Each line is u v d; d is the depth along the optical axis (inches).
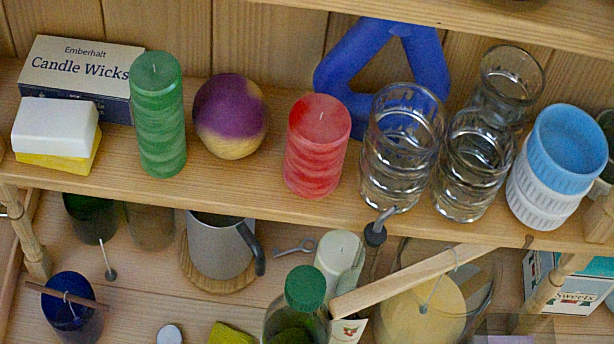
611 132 32.72
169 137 28.52
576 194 28.65
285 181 31.16
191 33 31.63
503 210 31.79
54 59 31.02
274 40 31.71
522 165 29.83
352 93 31.77
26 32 31.92
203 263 38.72
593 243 31.37
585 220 31.50
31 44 32.58
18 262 38.51
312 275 29.50
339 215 30.66
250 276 40.36
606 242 31.48
